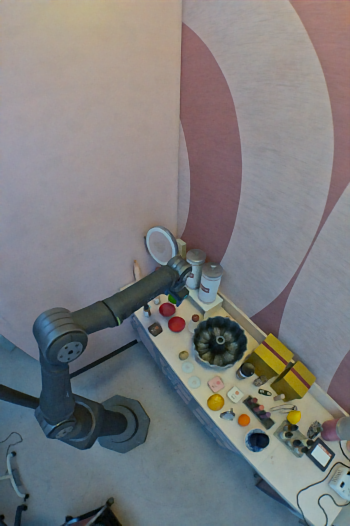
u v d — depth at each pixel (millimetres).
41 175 530
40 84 337
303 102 320
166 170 840
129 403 1275
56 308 350
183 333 940
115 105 523
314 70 248
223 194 722
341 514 273
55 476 791
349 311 453
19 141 412
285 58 276
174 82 565
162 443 1096
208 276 831
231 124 529
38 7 159
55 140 487
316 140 351
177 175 895
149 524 633
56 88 375
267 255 670
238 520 641
